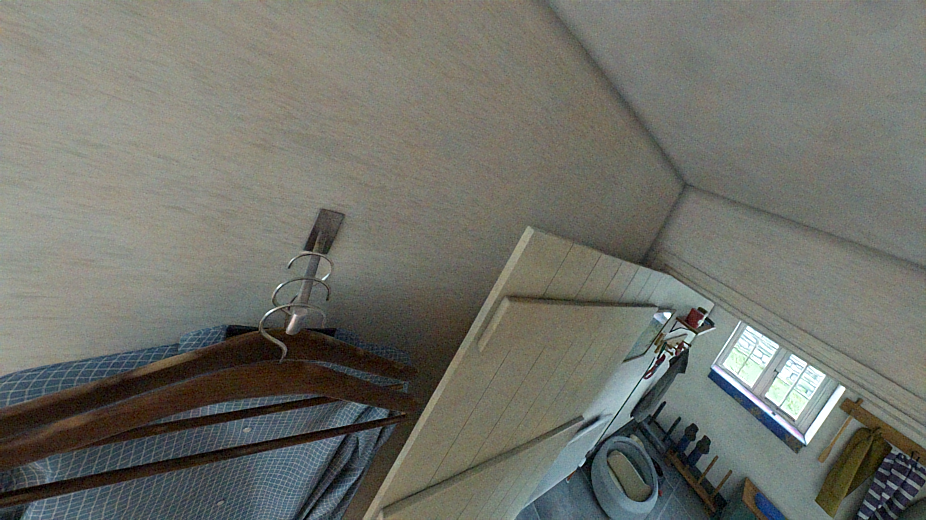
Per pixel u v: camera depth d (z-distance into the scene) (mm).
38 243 221
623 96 645
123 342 281
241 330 296
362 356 346
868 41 226
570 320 579
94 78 211
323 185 356
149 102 236
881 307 588
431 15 357
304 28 286
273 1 263
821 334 648
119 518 259
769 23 267
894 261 598
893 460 1615
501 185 539
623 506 1657
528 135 532
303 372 257
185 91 248
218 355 239
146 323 288
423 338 564
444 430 500
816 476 1880
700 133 599
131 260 264
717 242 921
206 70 252
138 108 233
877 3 197
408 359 446
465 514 737
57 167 214
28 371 199
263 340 261
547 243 464
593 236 803
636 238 984
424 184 444
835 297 653
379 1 317
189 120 257
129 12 210
